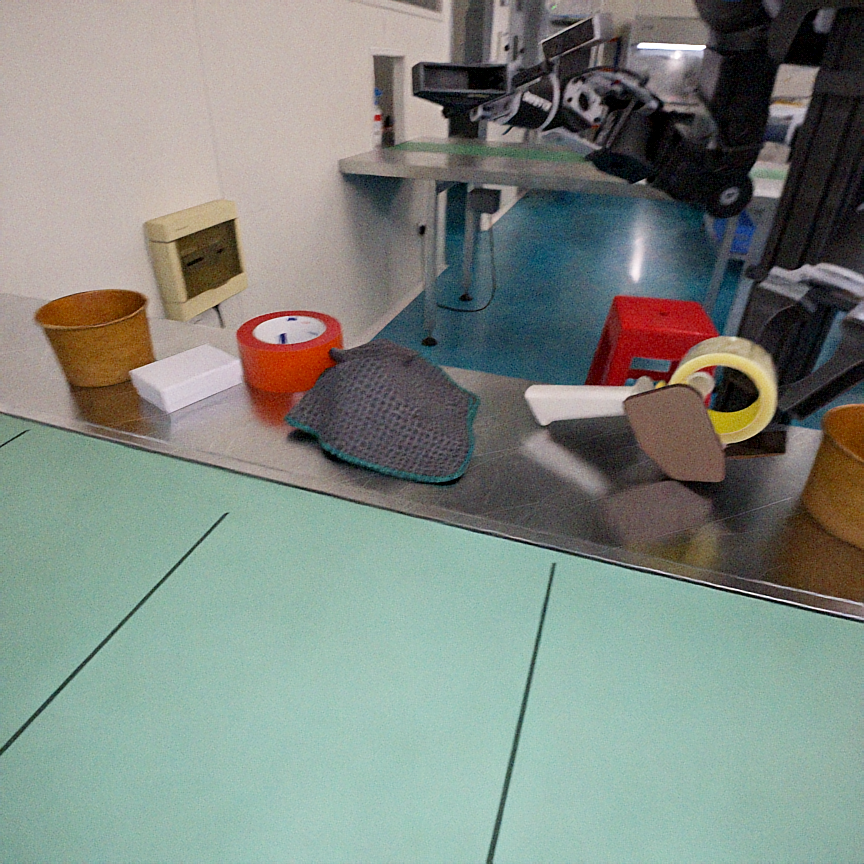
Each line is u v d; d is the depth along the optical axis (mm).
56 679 316
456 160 2096
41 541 407
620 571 398
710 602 376
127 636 342
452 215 4721
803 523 444
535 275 3417
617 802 270
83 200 1111
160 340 703
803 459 519
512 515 445
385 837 256
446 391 555
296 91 1723
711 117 649
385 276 2694
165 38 1217
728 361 428
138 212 1248
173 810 262
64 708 302
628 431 552
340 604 368
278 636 346
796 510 457
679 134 629
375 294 2621
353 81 2043
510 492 469
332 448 501
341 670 328
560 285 3273
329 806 266
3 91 922
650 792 274
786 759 288
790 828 260
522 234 4245
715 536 430
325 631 350
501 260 3661
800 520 447
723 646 347
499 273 3431
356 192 2240
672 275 3501
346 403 498
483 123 3895
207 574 386
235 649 337
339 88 1960
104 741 288
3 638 337
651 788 276
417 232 2978
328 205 2050
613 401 502
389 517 440
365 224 2376
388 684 321
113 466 485
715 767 285
